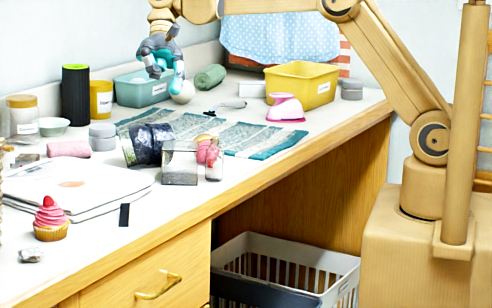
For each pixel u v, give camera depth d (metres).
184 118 2.512
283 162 2.221
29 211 1.811
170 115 2.538
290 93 2.546
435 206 2.032
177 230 1.837
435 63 2.852
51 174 1.939
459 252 1.896
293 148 2.288
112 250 1.652
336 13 2.041
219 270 2.953
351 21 2.045
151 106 2.646
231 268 3.367
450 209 1.884
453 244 1.899
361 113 2.643
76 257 1.616
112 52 2.657
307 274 3.184
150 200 1.903
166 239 1.805
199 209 1.900
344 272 3.112
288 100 2.531
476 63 1.794
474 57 1.791
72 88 2.382
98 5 2.566
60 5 2.426
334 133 2.474
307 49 2.836
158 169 2.099
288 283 3.267
